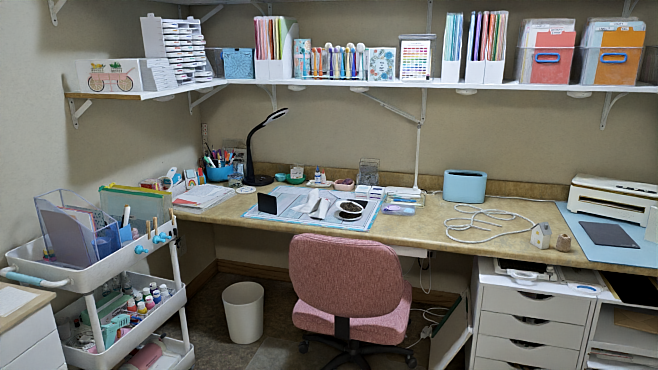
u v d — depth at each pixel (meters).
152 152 2.157
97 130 1.809
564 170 2.077
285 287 2.682
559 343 1.626
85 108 1.659
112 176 1.912
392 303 1.584
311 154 2.427
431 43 2.064
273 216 1.945
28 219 1.541
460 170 2.148
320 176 2.365
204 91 2.022
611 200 1.843
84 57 1.716
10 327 1.131
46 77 1.564
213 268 2.812
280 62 2.029
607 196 1.848
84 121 1.741
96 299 1.827
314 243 1.523
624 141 1.965
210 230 2.759
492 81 1.795
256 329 2.181
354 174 2.369
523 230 1.780
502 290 1.623
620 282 1.620
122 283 1.924
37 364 1.217
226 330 2.290
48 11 1.550
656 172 1.968
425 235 1.758
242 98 2.437
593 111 1.962
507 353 1.701
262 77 2.078
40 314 1.214
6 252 1.471
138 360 1.830
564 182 2.094
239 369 2.018
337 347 1.978
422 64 1.930
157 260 2.265
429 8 2.012
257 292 2.275
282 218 1.922
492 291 1.636
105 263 1.409
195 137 2.512
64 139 1.658
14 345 1.146
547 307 1.594
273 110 2.403
